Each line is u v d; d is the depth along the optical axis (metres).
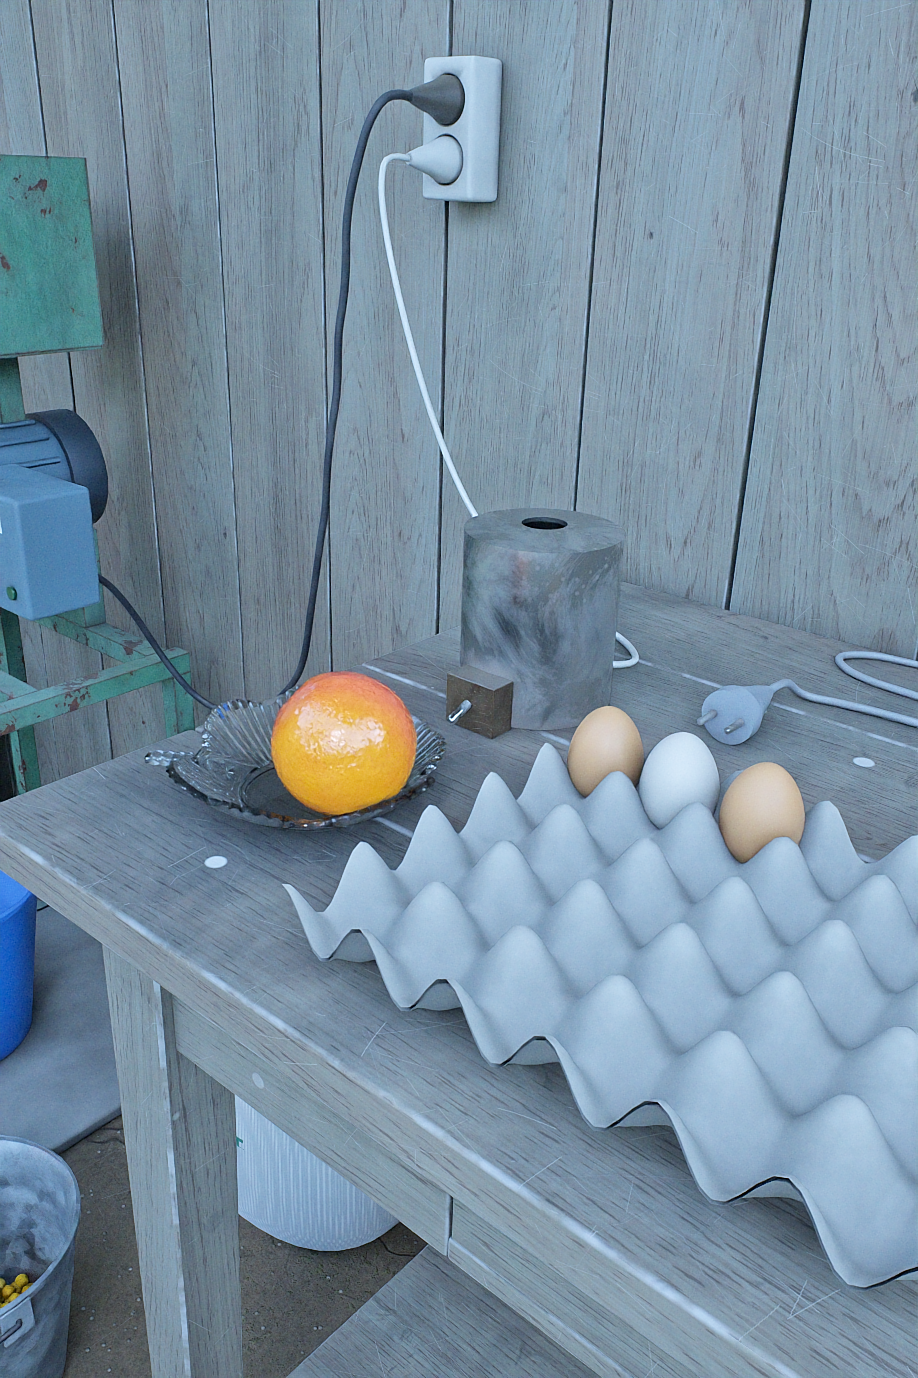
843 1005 0.486
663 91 0.894
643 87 0.903
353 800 0.592
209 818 0.637
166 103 1.268
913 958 0.520
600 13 0.910
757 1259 0.387
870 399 0.860
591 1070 0.447
